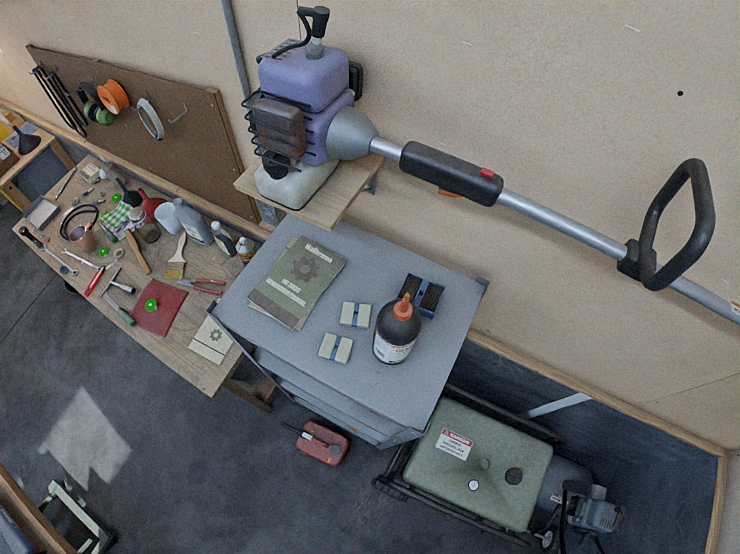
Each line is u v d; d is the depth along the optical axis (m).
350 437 1.834
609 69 0.391
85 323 2.084
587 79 0.418
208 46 0.706
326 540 1.560
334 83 0.480
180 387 1.924
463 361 1.337
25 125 1.828
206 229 1.318
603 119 0.448
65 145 1.800
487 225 0.755
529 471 1.195
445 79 0.535
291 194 0.575
